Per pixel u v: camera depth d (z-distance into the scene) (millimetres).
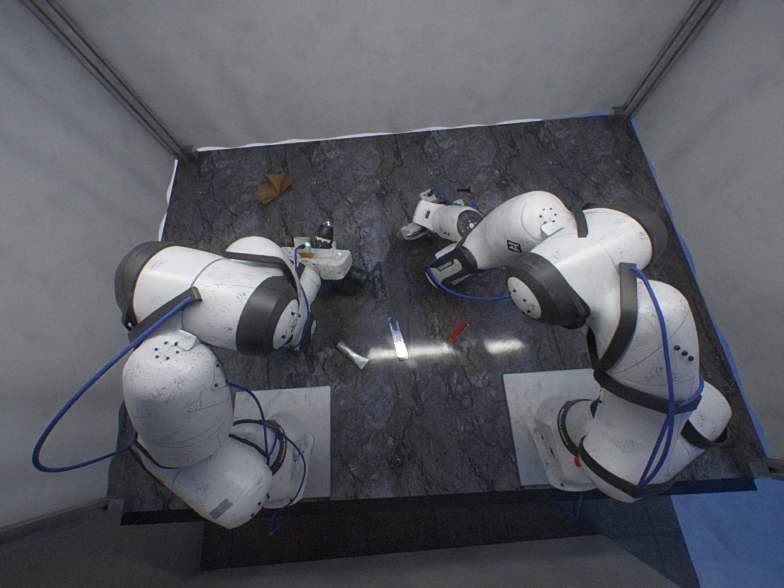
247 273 397
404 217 1097
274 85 1028
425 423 876
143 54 916
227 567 1399
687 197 988
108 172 940
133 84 994
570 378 881
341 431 880
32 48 766
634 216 417
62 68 834
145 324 368
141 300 368
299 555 1400
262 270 457
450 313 975
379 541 1402
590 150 1149
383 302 998
